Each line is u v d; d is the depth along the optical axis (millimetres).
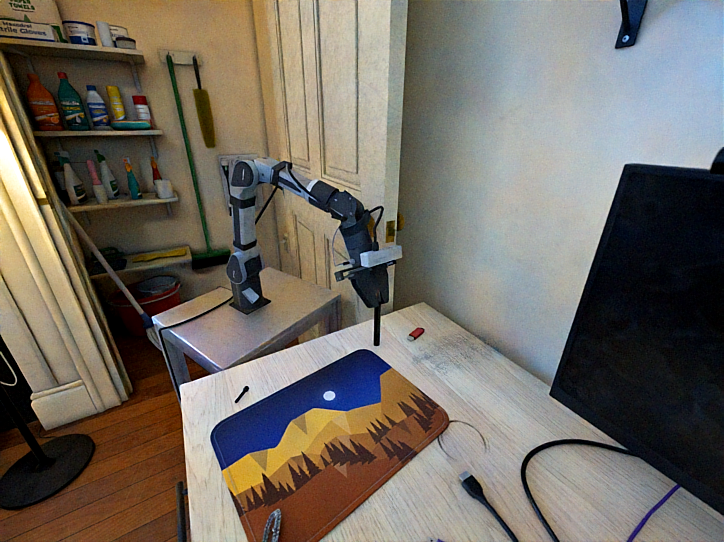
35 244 1119
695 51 408
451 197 824
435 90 797
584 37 507
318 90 946
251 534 383
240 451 480
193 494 427
